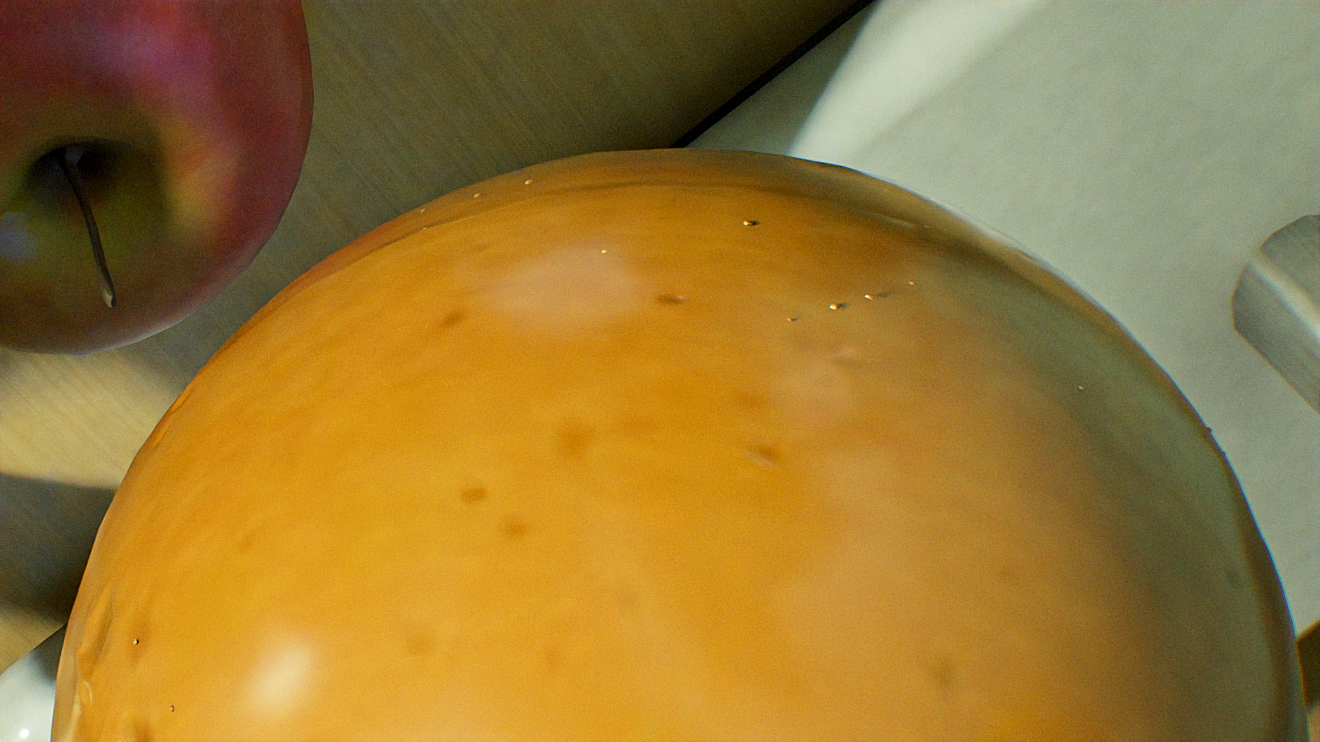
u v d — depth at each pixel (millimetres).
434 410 152
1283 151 399
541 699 142
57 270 300
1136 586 148
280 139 302
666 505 145
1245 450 434
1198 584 152
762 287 154
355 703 146
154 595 160
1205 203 399
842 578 142
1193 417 164
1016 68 372
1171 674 147
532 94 378
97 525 395
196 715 154
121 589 164
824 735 139
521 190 168
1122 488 151
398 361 156
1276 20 384
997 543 145
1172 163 392
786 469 145
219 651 154
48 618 402
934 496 145
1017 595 144
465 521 147
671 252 156
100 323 305
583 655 142
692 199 161
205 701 153
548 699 142
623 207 161
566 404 149
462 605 145
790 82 375
